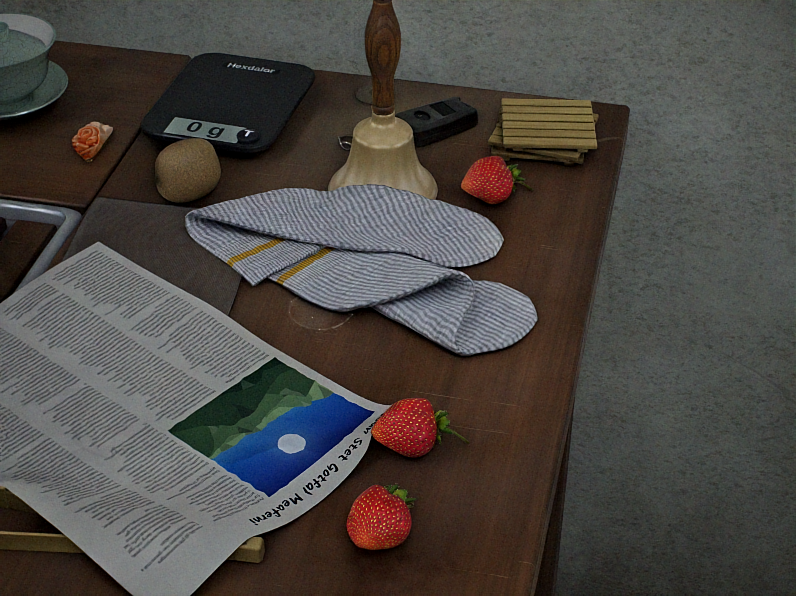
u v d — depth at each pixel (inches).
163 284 41.74
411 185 44.80
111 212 44.58
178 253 42.98
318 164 47.03
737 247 53.90
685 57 50.04
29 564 33.76
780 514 60.79
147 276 42.05
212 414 37.77
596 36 50.28
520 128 47.29
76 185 45.98
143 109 49.60
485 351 39.70
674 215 53.69
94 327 40.35
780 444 58.70
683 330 56.52
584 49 50.66
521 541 34.47
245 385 38.66
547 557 59.74
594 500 62.50
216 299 41.28
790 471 59.38
